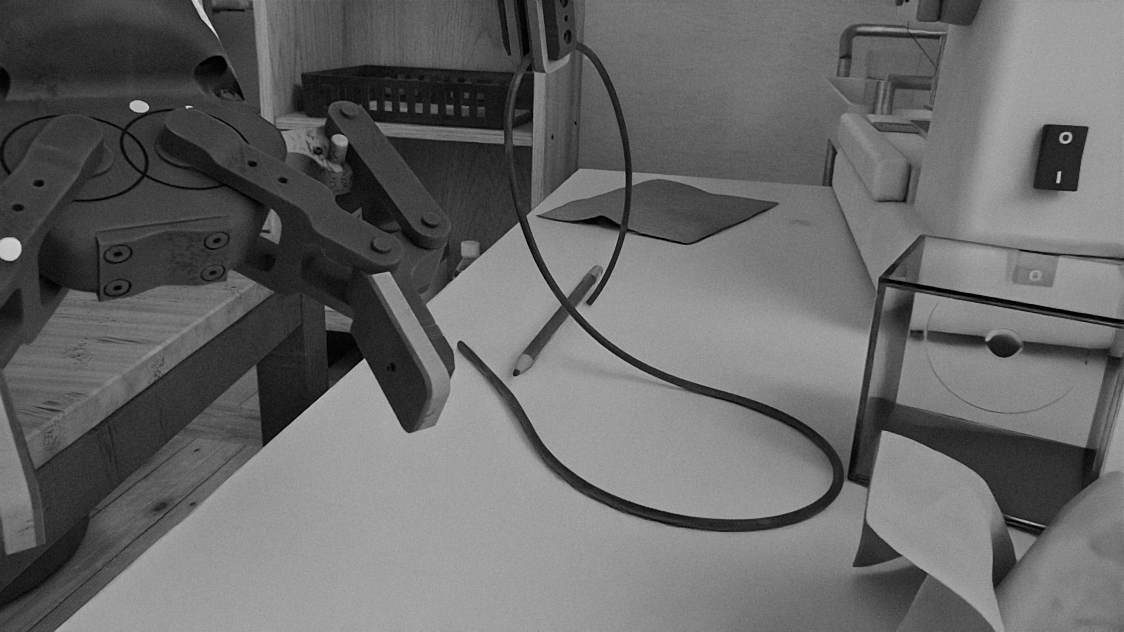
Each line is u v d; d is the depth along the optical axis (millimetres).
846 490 316
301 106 1435
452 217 1637
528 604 250
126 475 411
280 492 301
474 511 294
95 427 387
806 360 434
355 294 239
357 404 368
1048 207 428
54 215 202
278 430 647
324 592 251
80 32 222
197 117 232
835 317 497
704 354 436
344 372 1539
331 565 263
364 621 240
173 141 227
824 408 381
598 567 267
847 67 1271
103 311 473
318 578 257
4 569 334
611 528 288
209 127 231
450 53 1543
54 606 1395
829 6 1430
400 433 345
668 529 288
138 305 484
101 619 237
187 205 222
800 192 840
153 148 231
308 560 265
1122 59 402
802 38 1453
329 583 255
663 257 602
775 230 690
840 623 247
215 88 257
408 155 1616
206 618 239
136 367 410
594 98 1550
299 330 619
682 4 1473
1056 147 414
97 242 207
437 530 283
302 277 244
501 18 402
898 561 276
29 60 221
